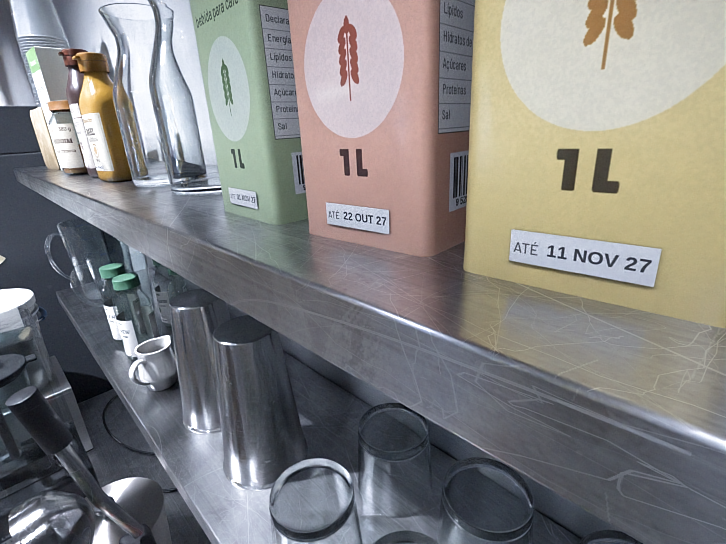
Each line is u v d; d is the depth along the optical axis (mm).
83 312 905
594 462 78
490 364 90
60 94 689
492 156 119
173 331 492
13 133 1134
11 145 1136
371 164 158
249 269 166
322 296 132
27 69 853
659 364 81
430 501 406
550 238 113
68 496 462
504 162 117
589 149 102
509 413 90
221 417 426
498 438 94
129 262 1392
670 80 87
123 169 495
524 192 116
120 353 722
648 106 91
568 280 114
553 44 100
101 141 480
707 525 67
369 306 116
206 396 503
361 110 154
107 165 490
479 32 112
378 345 117
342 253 164
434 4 126
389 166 152
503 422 92
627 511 76
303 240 187
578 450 80
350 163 166
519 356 87
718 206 87
